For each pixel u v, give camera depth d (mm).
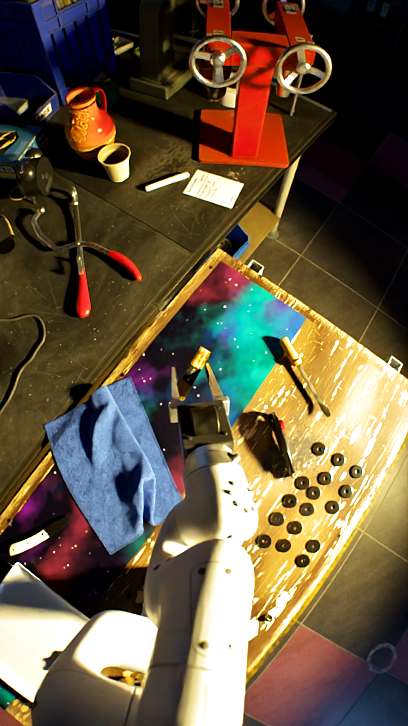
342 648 1223
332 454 724
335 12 2659
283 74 772
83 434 728
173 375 566
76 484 697
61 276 854
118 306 830
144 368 775
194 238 889
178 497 694
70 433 728
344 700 1140
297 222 1843
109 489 696
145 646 377
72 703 209
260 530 677
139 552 661
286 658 1215
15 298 836
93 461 707
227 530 341
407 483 1441
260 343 795
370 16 2491
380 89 2309
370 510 1408
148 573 326
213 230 897
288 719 1119
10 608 600
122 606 625
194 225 902
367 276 1752
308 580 644
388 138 2108
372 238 1827
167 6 824
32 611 601
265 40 625
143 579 644
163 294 841
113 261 867
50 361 788
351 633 1242
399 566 1328
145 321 822
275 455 723
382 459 720
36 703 209
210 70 757
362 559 1343
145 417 742
